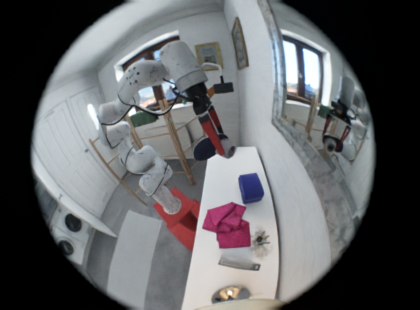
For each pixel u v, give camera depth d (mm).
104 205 1213
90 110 980
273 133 414
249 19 168
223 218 348
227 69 939
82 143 909
